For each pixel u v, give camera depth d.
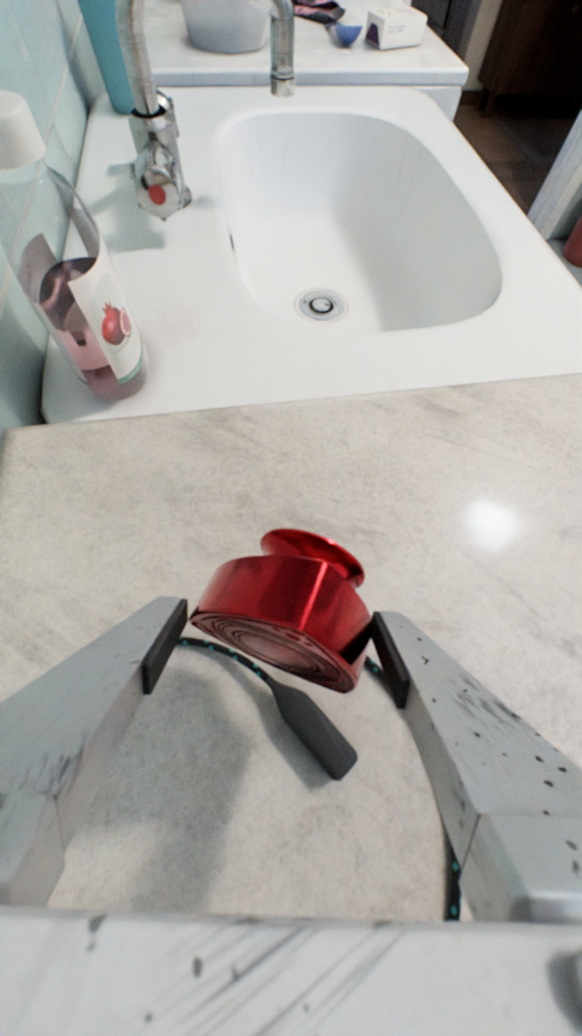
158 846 0.140
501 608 0.184
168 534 0.195
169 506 0.202
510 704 0.166
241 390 0.280
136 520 0.198
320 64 0.595
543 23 2.200
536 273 0.359
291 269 0.565
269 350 0.299
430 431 0.231
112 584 0.182
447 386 0.254
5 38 0.295
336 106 0.514
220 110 0.493
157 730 0.156
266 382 0.284
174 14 0.680
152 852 0.139
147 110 0.324
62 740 0.060
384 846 0.142
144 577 0.184
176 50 0.599
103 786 0.147
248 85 0.593
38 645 0.169
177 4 0.708
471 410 0.240
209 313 0.316
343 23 0.694
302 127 0.521
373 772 0.153
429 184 0.483
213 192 0.402
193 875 0.137
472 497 0.212
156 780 0.149
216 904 0.133
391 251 0.568
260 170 0.546
